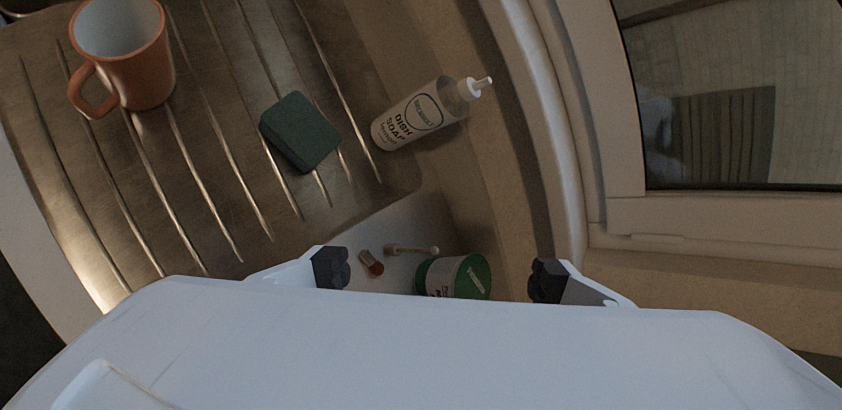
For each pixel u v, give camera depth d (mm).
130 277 172
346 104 303
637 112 200
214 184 222
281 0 204
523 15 180
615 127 215
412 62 309
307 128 252
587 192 314
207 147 208
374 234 372
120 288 165
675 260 237
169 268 201
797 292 91
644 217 247
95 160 128
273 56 226
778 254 118
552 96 226
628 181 241
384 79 339
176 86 165
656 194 230
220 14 165
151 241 185
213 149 213
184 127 185
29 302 356
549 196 270
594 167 283
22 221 84
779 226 103
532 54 190
